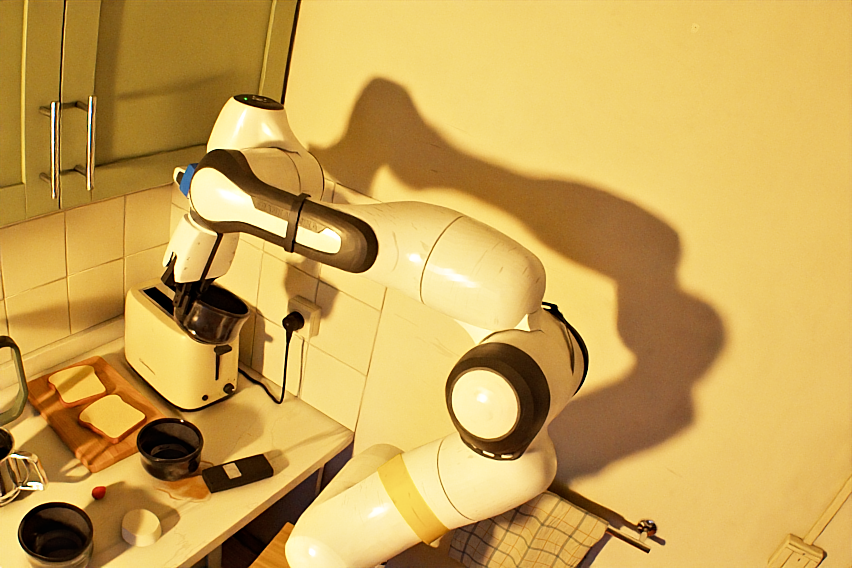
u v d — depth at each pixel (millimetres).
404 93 1047
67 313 1303
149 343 1268
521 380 584
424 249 664
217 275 962
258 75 1100
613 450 1052
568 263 993
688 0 773
